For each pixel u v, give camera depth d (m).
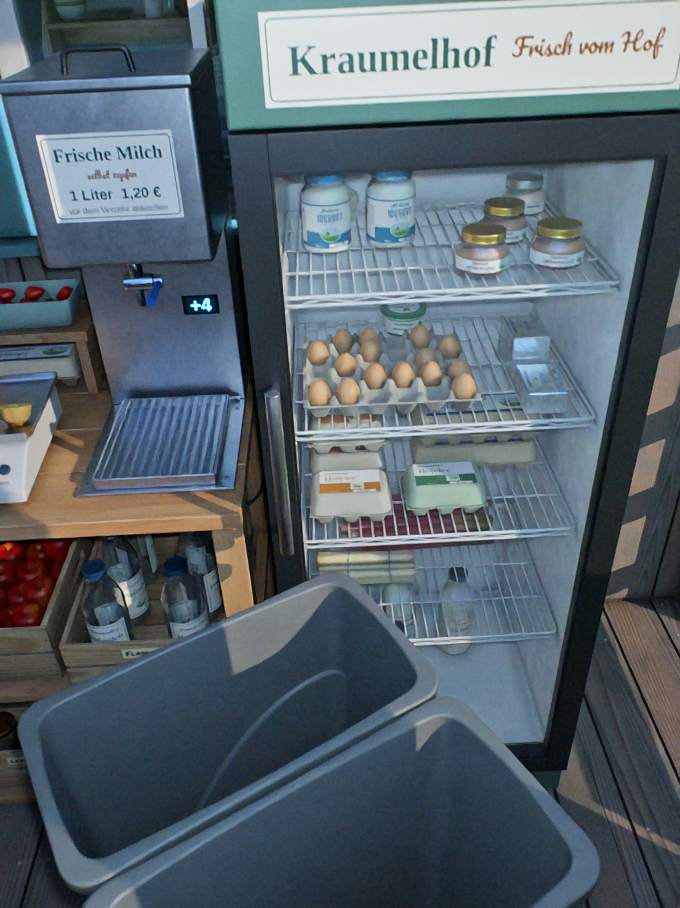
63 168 1.150
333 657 1.259
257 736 1.259
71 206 1.182
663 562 2.223
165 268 1.430
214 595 1.661
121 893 0.802
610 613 2.262
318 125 0.931
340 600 1.183
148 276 1.273
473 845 1.048
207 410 1.553
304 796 0.910
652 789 1.801
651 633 2.193
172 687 1.112
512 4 0.864
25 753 0.946
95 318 1.482
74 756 1.062
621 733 1.928
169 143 1.135
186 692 1.133
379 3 0.859
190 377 1.561
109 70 1.135
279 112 0.920
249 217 0.985
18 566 1.822
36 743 0.957
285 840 0.933
